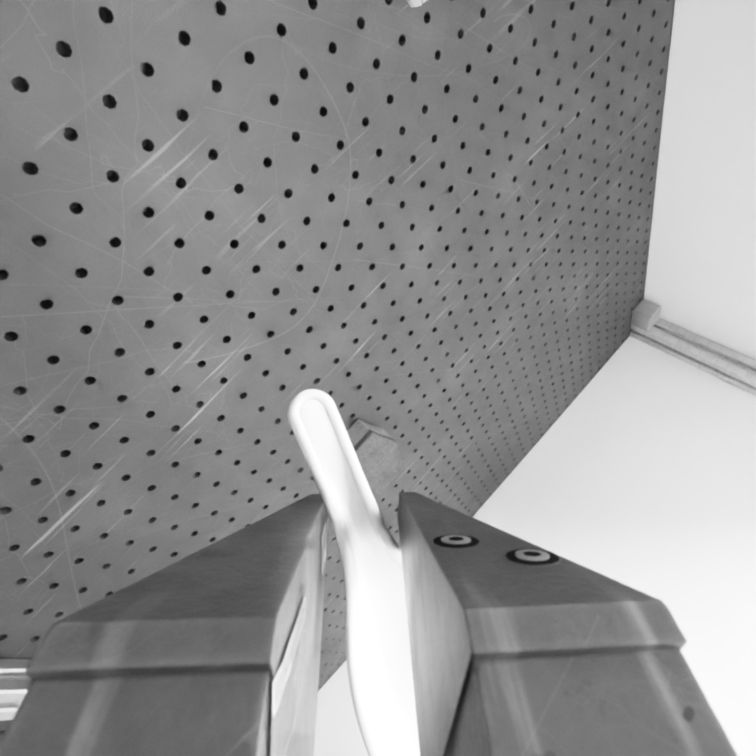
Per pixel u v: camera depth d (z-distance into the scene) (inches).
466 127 15.36
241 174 11.48
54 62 8.36
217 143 10.77
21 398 10.79
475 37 13.83
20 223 9.19
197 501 16.00
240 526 18.13
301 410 4.98
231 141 10.94
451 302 19.64
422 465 25.30
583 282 26.82
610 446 33.41
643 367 35.37
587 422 34.88
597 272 27.37
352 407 18.90
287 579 2.59
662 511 30.18
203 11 9.37
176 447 14.31
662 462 31.62
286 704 2.31
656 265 31.32
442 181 15.88
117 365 11.86
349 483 5.12
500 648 2.02
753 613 26.03
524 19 14.66
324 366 16.70
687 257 28.86
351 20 11.31
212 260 12.10
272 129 11.41
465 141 15.64
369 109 12.80
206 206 11.32
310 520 4.11
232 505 17.24
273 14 10.18
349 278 15.40
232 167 11.26
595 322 31.02
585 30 16.66
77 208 9.96
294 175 12.38
